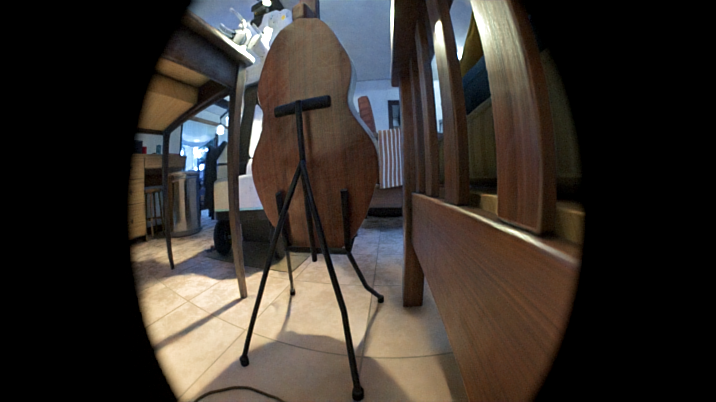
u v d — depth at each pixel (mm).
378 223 1997
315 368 376
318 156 453
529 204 73
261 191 501
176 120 611
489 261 113
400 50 417
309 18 357
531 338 56
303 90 411
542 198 63
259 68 999
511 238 86
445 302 214
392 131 1367
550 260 51
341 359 406
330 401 297
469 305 142
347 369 377
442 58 200
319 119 427
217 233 979
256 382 309
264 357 384
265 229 1147
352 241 523
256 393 283
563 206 74
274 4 1952
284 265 961
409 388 314
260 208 929
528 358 54
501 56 81
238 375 311
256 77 1029
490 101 231
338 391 320
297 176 419
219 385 266
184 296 539
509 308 81
